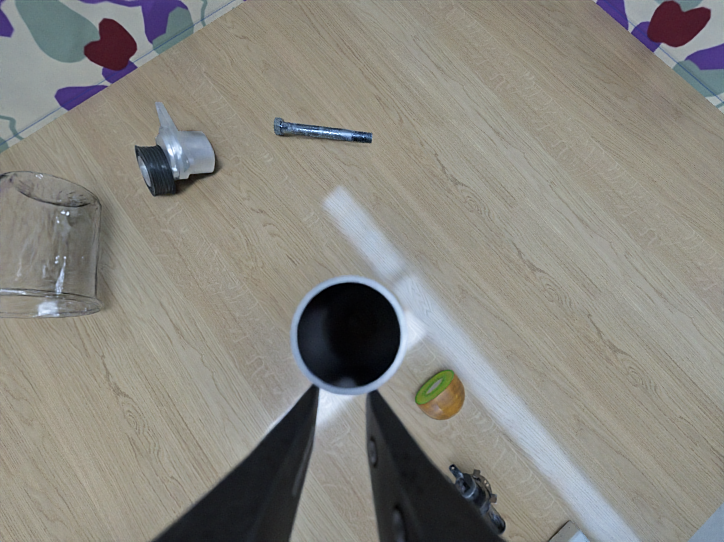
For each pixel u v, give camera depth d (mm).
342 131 366
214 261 353
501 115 386
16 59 324
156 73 401
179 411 322
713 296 342
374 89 394
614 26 411
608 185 368
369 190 368
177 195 368
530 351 332
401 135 382
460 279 347
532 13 416
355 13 417
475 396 324
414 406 322
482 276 348
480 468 311
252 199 367
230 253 354
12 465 313
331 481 309
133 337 337
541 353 332
